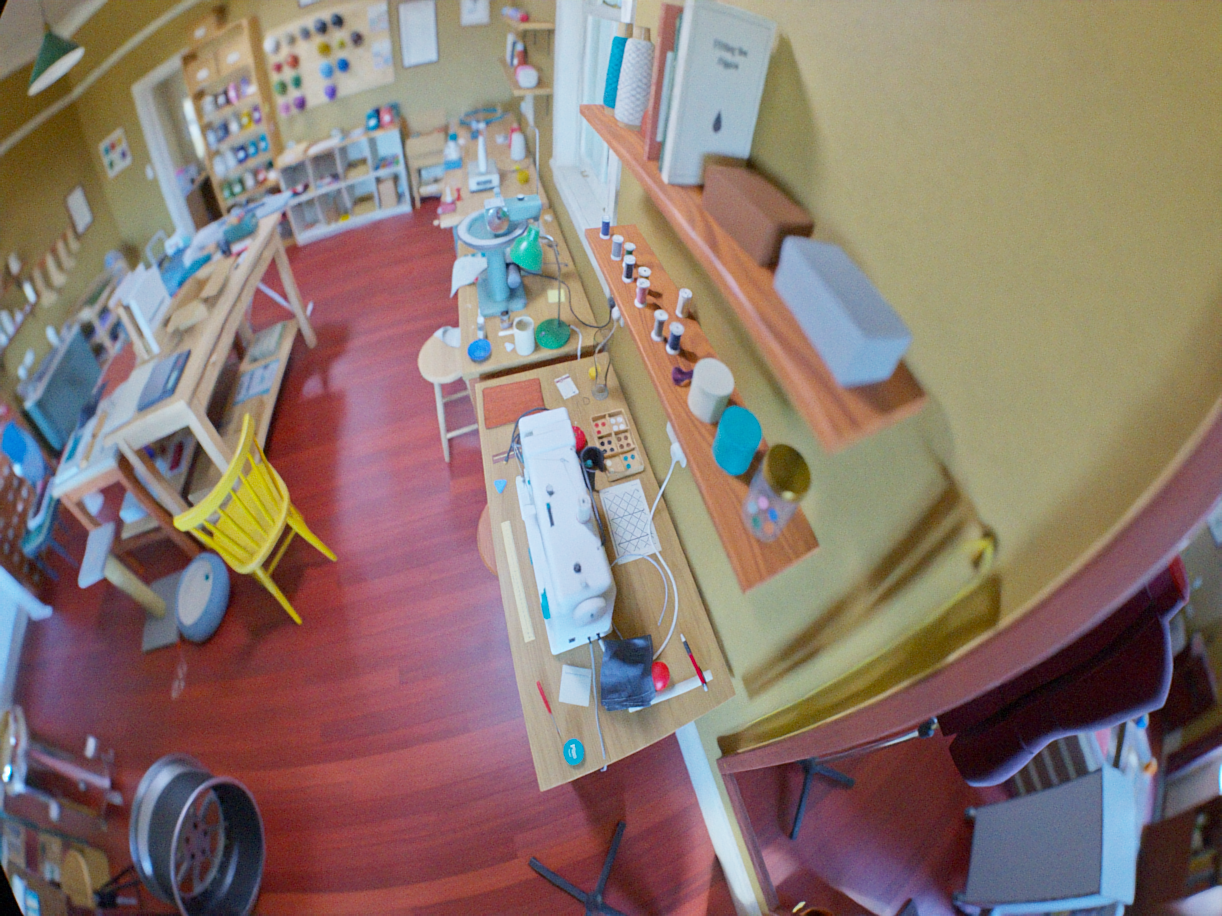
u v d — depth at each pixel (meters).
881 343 0.316
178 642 1.088
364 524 1.751
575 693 0.868
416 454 2.029
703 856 1.196
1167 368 0.105
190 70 1.503
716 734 1.108
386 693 1.357
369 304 2.701
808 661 0.646
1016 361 0.255
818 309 0.359
